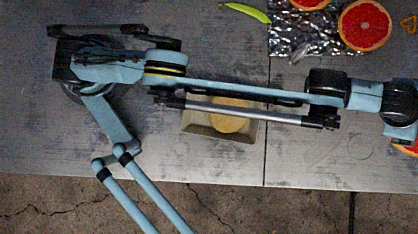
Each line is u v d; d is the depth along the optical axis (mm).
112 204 2219
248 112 830
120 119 1223
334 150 1291
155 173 1295
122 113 1296
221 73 1293
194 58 1294
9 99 1299
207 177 1294
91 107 1207
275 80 1292
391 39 1289
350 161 1290
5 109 1299
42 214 2222
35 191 2222
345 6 1290
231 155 1293
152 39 889
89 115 1297
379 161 1290
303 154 1291
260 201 2213
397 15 1289
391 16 1289
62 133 1297
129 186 2218
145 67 897
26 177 2222
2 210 2224
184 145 1294
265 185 1292
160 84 880
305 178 1291
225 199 2214
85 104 1207
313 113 825
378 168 1290
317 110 831
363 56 1290
